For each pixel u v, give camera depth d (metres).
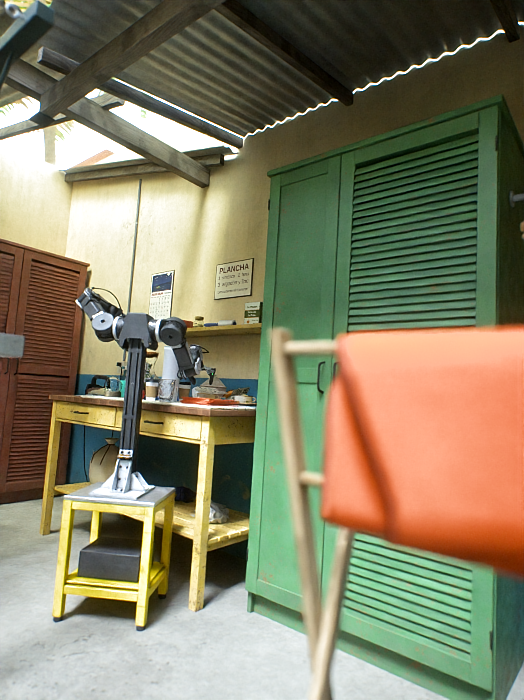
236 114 2.660
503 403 0.427
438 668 1.442
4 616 1.792
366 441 0.510
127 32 1.788
